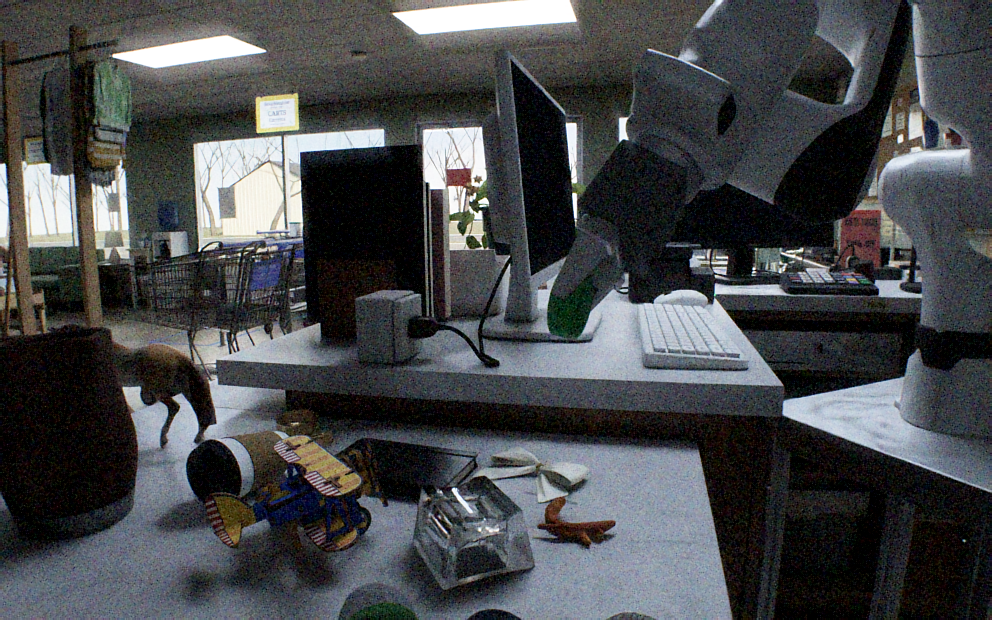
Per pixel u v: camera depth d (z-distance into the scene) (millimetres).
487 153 880
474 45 4862
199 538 524
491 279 1237
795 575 1695
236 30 4187
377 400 850
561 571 478
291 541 524
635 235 416
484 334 1039
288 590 451
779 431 916
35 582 439
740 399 739
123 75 3056
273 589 452
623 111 6483
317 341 1029
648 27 4370
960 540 1466
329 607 431
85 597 426
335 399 865
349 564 489
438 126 6987
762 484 751
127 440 548
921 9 705
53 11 3434
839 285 1495
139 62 4866
